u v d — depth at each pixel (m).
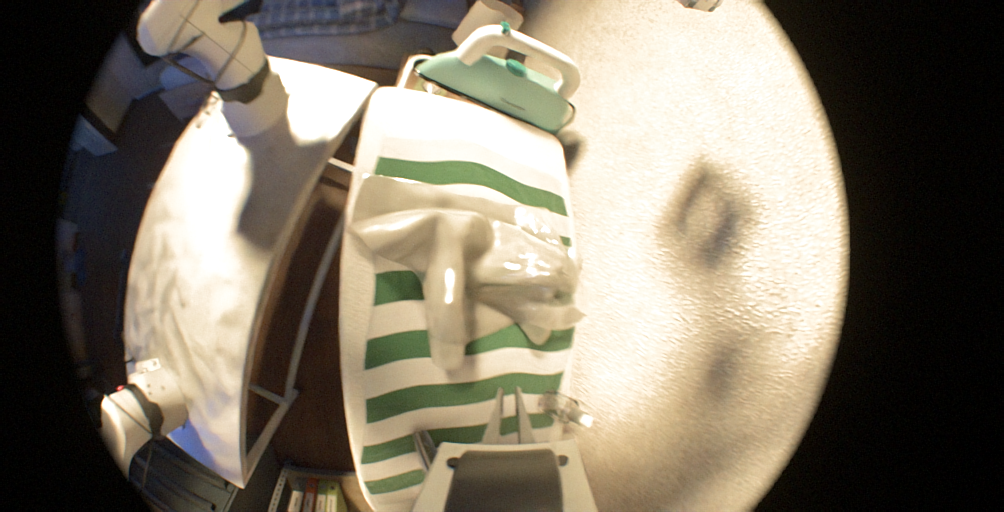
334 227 1.025
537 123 0.361
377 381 0.219
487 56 0.277
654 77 0.207
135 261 0.165
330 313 0.963
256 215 0.324
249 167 0.324
